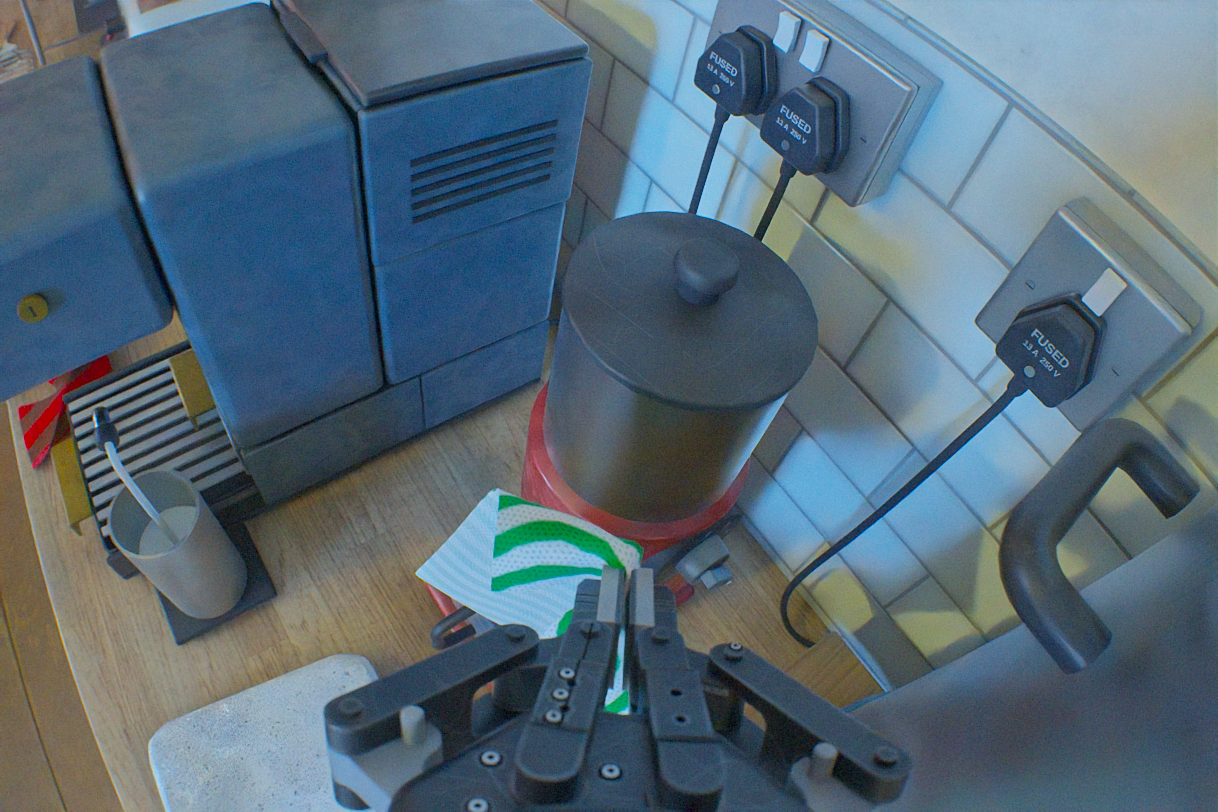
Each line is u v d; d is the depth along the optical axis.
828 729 0.144
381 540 0.627
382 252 0.470
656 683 0.150
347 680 0.525
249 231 0.386
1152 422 0.322
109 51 0.390
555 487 0.411
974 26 0.322
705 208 0.554
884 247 0.430
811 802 0.131
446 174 0.452
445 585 0.346
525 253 0.568
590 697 0.143
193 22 0.419
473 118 0.429
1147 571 0.170
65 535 0.561
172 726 0.472
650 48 0.522
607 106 0.598
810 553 0.627
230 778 0.460
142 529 0.487
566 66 0.442
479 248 0.529
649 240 0.355
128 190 0.331
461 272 0.538
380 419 0.617
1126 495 0.349
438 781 0.122
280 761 0.476
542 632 0.348
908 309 0.435
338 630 0.573
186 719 0.478
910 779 0.220
